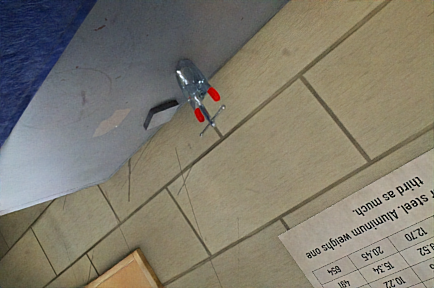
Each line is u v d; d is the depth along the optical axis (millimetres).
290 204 550
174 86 511
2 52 234
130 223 750
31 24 229
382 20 446
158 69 425
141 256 733
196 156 632
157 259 723
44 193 564
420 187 449
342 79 482
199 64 497
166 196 684
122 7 279
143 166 704
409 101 443
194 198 648
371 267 496
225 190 610
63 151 462
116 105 440
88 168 596
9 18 214
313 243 537
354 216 498
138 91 445
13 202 510
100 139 510
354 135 484
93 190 799
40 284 988
